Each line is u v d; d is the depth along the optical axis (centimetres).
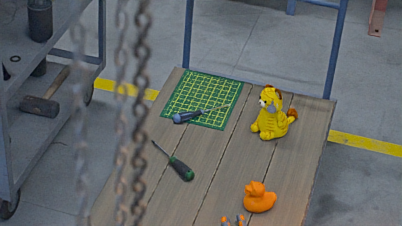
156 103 272.5
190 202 234.8
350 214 263.7
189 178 240.8
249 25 357.4
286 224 229.8
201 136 259.8
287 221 230.8
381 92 322.1
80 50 75.6
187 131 261.4
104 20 283.7
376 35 357.1
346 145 293.0
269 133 259.1
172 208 232.2
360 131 300.3
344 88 322.6
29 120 268.1
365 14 373.3
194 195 237.3
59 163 274.9
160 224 226.7
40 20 239.2
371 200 269.8
